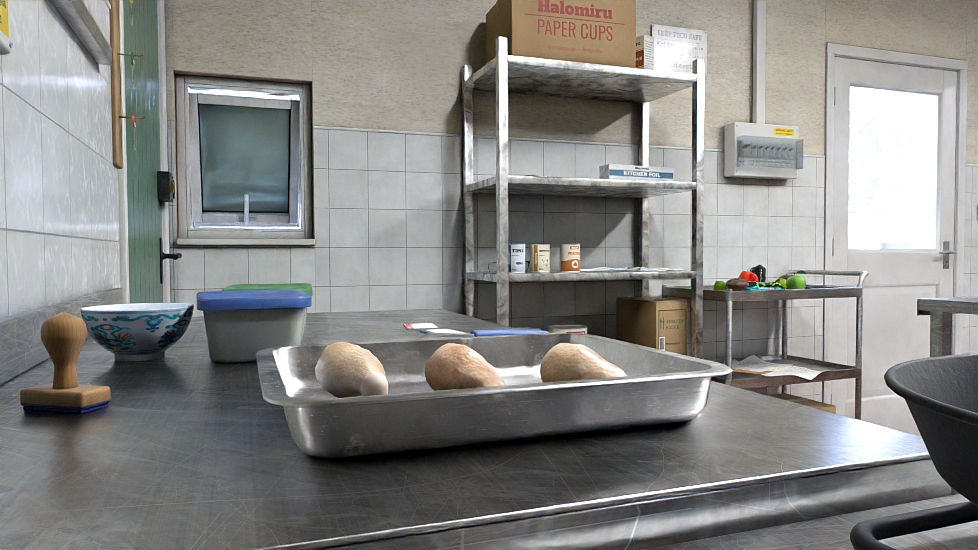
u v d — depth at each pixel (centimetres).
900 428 374.2
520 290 293.6
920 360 36.2
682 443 44.4
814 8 344.7
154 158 213.4
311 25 261.4
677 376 46.2
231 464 40.4
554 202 297.9
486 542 32.3
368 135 269.5
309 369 62.0
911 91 370.9
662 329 274.9
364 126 269.4
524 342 69.4
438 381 54.9
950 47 378.2
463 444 43.5
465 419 42.6
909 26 367.3
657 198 315.7
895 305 370.8
